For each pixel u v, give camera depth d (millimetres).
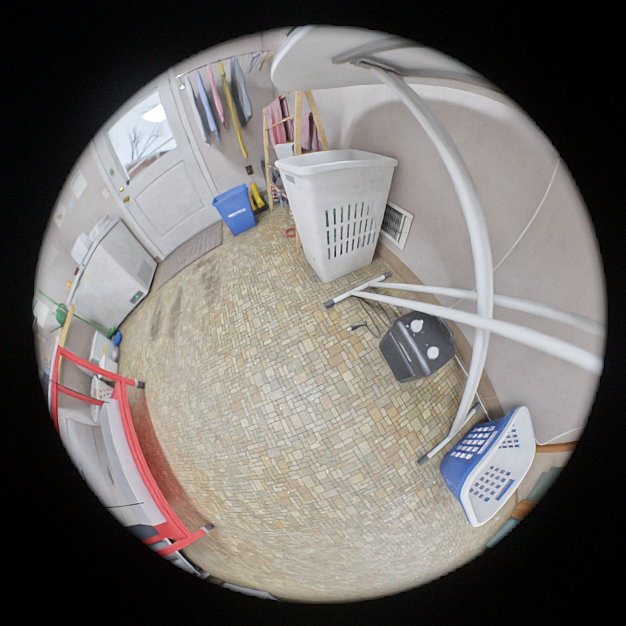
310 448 485
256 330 739
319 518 310
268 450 485
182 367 676
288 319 750
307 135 468
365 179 407
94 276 428
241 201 944
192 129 470
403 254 690
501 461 190
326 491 385
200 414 557
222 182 1111
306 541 225
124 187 406
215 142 721
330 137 570
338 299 747
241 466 444
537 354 176
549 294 119
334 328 707
